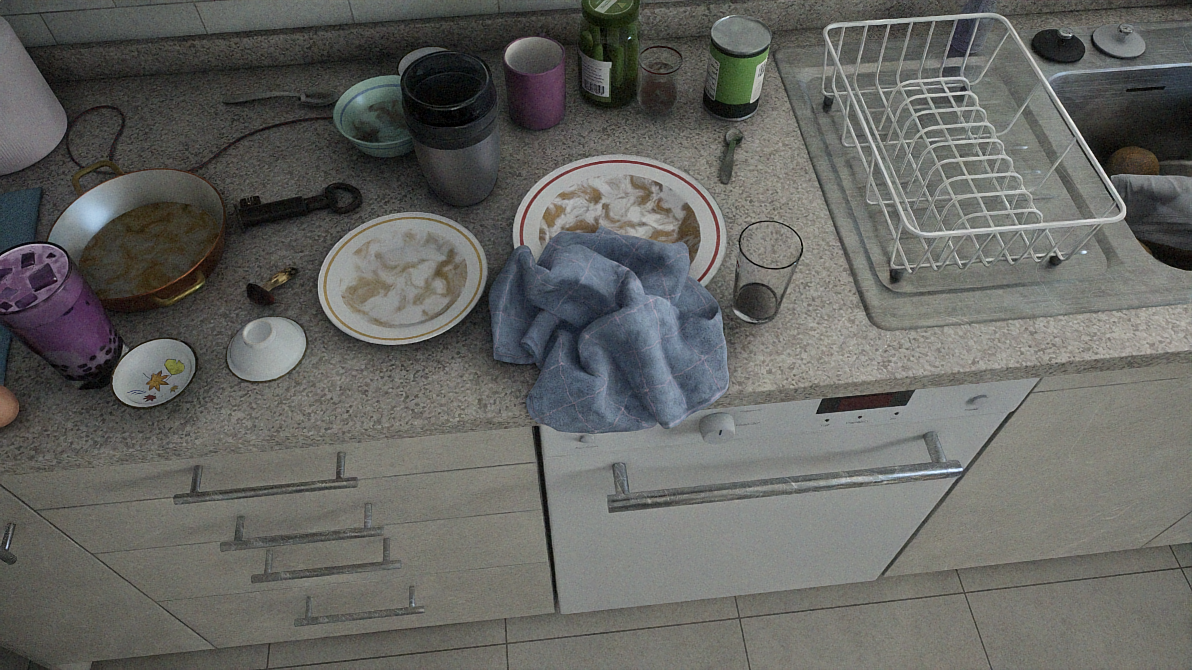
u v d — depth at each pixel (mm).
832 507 1263
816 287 978
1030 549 1535
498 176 1082
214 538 1128
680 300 930
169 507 1042
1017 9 1262
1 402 853
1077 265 1001
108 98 1172
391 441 966
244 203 1032
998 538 1465
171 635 1424
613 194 1056
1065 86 1210
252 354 901
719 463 1099
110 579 1204
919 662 1607
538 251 987
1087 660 1607
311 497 1060
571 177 1053
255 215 1014
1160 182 1148
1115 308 957
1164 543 1594
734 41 1064
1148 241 1170
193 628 1407
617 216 1035
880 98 1170
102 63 1174
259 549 1173
